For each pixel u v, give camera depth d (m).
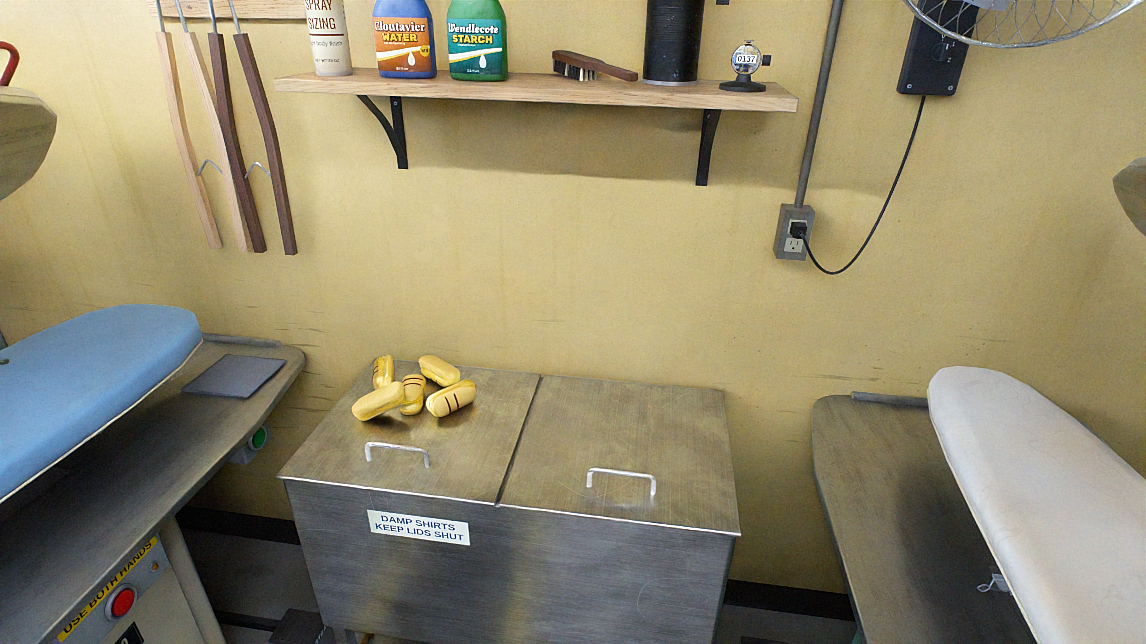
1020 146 1.148
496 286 1.455
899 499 1.132
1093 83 1.082
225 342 1.620
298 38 1.252
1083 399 1.368
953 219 1.228
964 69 1.103
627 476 1.157
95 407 1.099
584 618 1.207
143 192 1.477
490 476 1.150
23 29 1.329
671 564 1.101
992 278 1.272
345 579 1.262
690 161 1.252
